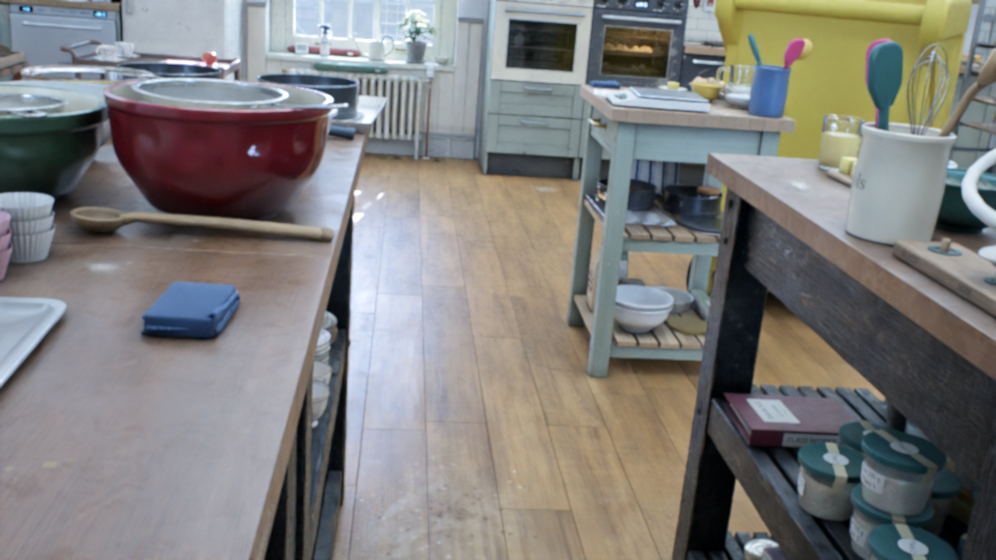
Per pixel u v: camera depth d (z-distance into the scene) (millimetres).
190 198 1169
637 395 3190
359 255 4439
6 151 1142
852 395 2120
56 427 691
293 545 1158
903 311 1223
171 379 782
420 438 2784
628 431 2931
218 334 873
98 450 665
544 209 5576
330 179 1518
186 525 588
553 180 6368
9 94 1288
